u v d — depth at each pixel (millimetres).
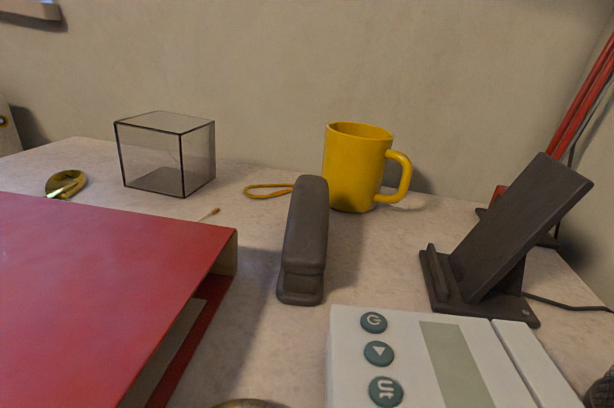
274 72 505
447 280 310
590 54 458
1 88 554
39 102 559
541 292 329
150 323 171
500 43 461
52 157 442
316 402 197
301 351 228
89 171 422
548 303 311
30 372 141
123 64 518
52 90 548
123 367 148
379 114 520
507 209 290
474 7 445
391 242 373
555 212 239
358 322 203
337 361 176
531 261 380
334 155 391
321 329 248
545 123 504
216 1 468
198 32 488
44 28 505
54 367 144
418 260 349
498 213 300
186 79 520
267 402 184
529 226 255
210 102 534
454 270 322
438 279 292
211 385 197
